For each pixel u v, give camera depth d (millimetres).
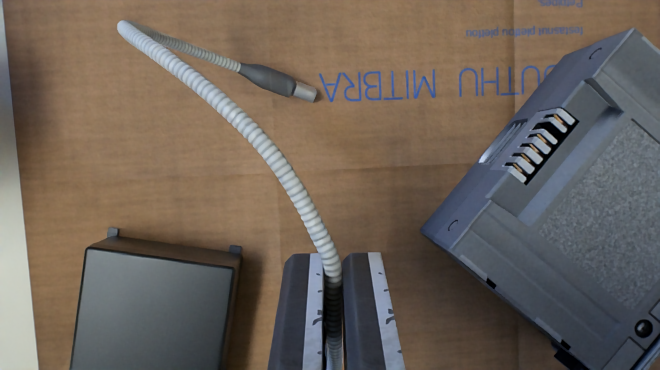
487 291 216
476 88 208
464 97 208
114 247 182
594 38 210
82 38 195
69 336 205
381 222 210
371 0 202
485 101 209
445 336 216
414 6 204
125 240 196
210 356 184
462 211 181
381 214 210
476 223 167
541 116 180
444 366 217
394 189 209
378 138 207
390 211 210
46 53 195
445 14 205
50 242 201
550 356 220
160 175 202
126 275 180
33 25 194
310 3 200
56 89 196
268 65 201
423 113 207
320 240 101
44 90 196
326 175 207
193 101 200
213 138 202
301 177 206
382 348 81
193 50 168
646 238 170
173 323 182
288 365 77
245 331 210
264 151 99
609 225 169
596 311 171
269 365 80
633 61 165
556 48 209
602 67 165
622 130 167
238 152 203
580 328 170
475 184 190
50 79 196
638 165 168
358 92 205
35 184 199
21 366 209
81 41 195
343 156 207
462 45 206
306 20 201
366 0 202
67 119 197
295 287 98
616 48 165
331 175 207
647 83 167
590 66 173
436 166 210
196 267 181
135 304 181
